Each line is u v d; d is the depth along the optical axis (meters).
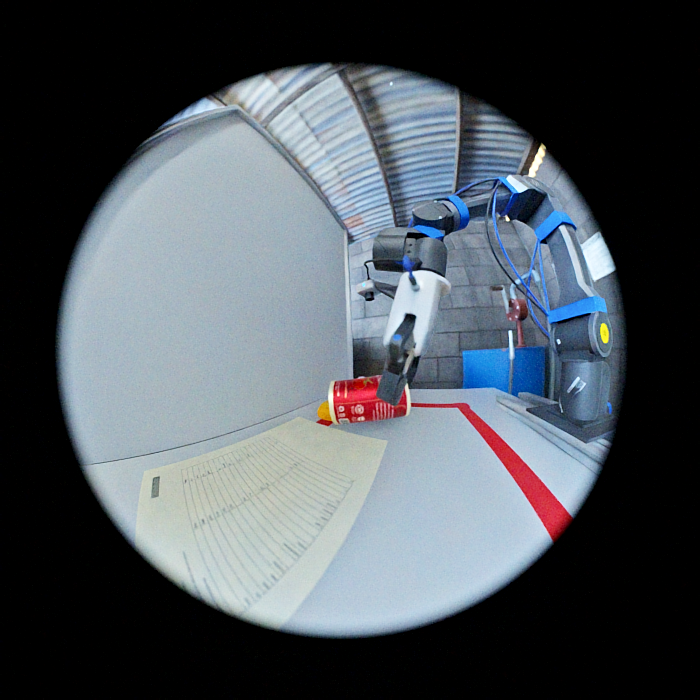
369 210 1.062
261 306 0.254
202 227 0.112
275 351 0.287
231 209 0.147
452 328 0.973
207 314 0.156
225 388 0.181
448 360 0.986
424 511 0.056
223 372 0.181
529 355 0.286
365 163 0.526
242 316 0.216
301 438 0.194
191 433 0.113
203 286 0.144
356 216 1.156
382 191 0.796
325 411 0.269
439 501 0.061
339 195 0.870
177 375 0.112
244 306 0.219
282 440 0.182
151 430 0.061
